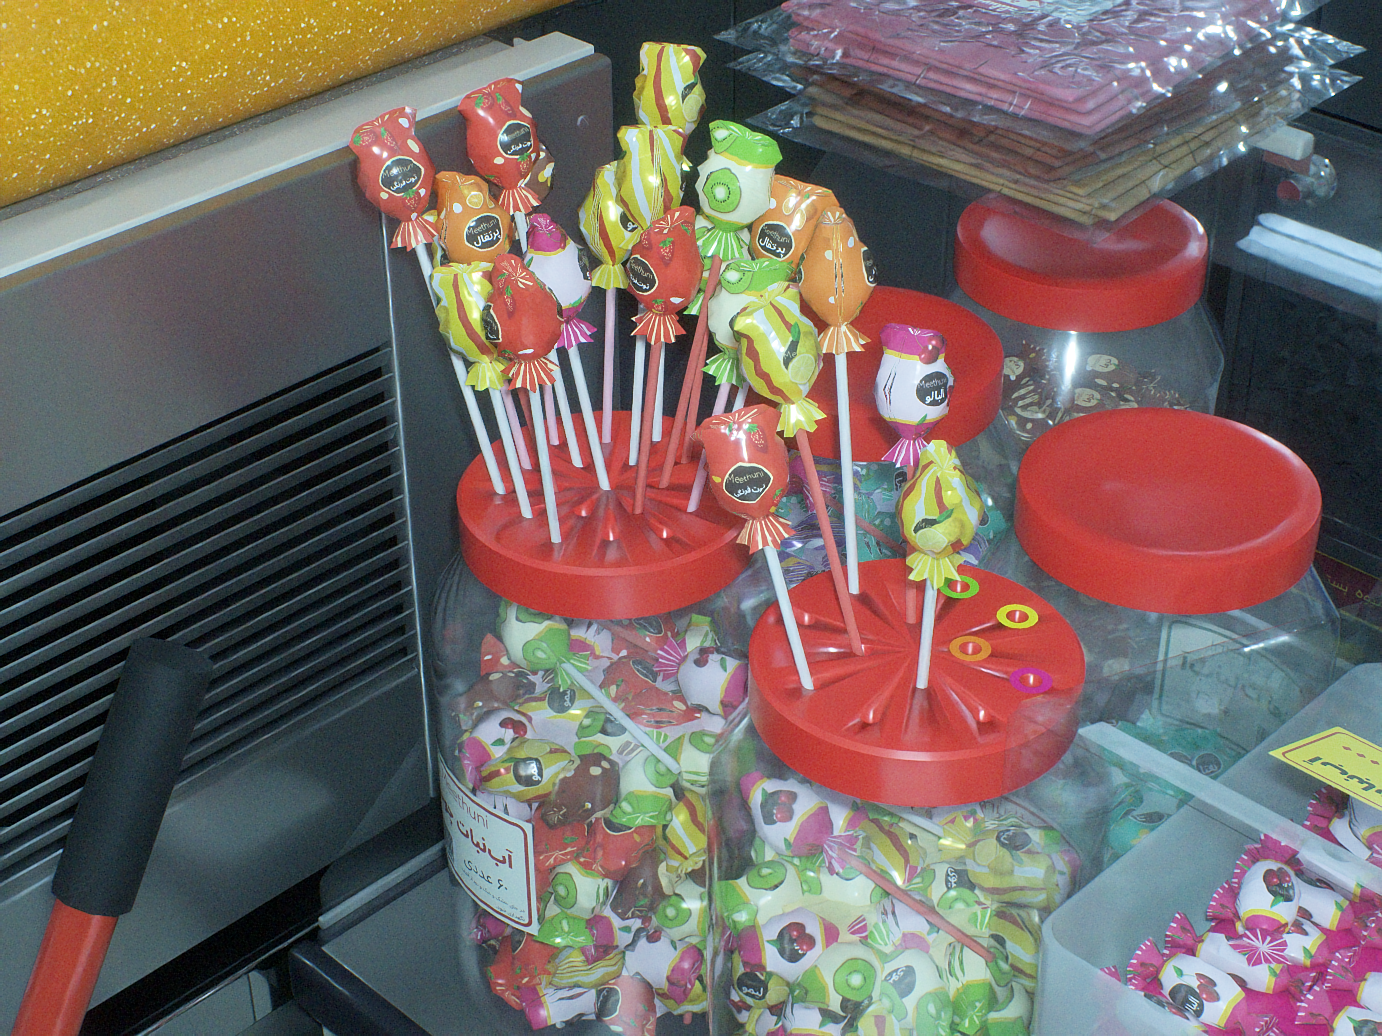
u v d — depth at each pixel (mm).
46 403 882
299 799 1072
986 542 1050
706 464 761
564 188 1042
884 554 1041
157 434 927
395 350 1005
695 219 824
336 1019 1055
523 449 928
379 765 1103
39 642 1056
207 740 1165
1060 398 1179
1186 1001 771
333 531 1021
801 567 1032
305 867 1093
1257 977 775
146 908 1027
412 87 998
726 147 825
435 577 1080
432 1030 1024
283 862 1080
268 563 1000
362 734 1086
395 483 1043
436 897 1095
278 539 1002
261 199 919
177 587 969
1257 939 766
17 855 963
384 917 1084
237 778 1036
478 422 901
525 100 1003
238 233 917
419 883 1104
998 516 1080
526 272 790
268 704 1189
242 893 1068
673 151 885
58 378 881
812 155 3011
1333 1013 763
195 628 984
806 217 842
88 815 865
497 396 868
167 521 1331
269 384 960
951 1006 832
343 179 946
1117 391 1193
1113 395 1203
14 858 963
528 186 891
